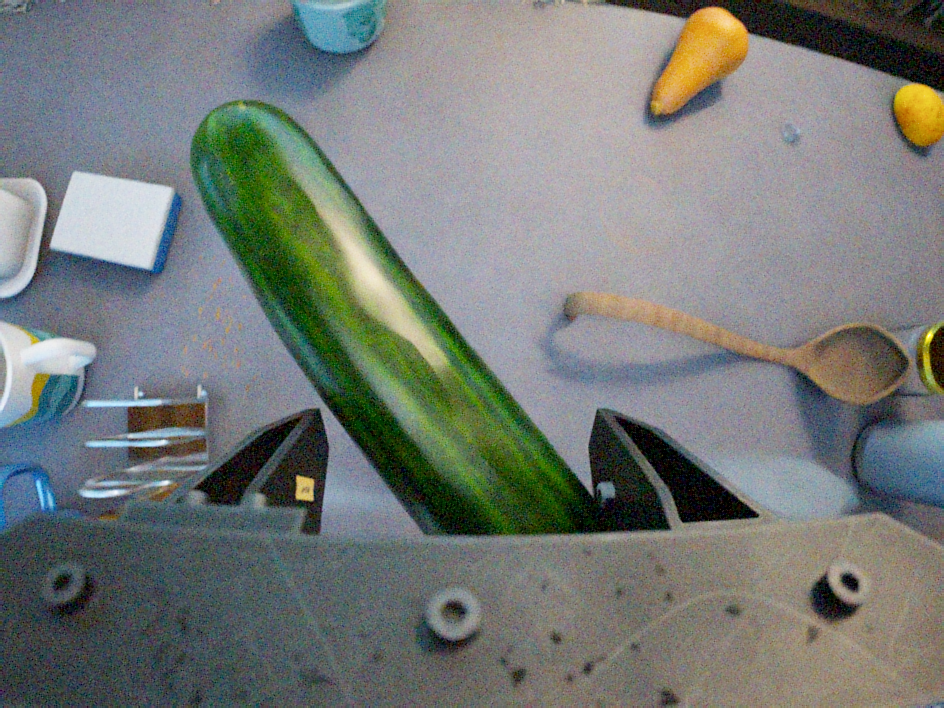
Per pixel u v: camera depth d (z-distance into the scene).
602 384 0.425
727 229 0.449
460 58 0.433
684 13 1.301
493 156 0.429
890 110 0.487
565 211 0.433
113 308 0.385
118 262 0.365
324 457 0.119
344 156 0.415
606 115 0.444
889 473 0.398
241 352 0.395
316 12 0.356
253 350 0.396
